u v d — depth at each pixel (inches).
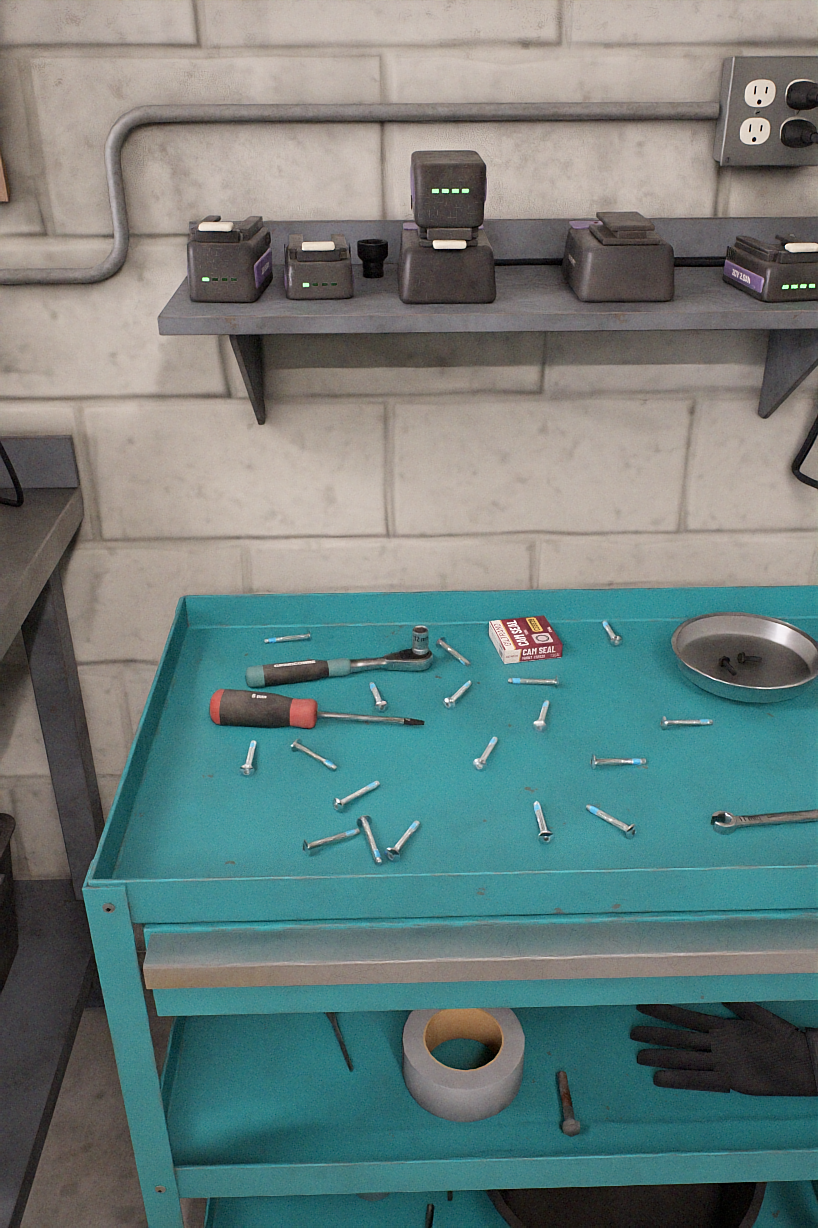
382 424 57.30
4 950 60.55
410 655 45.64
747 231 52.61
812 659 44.69
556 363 55.97
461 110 49.36
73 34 48.25
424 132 50.57
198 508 59.28
